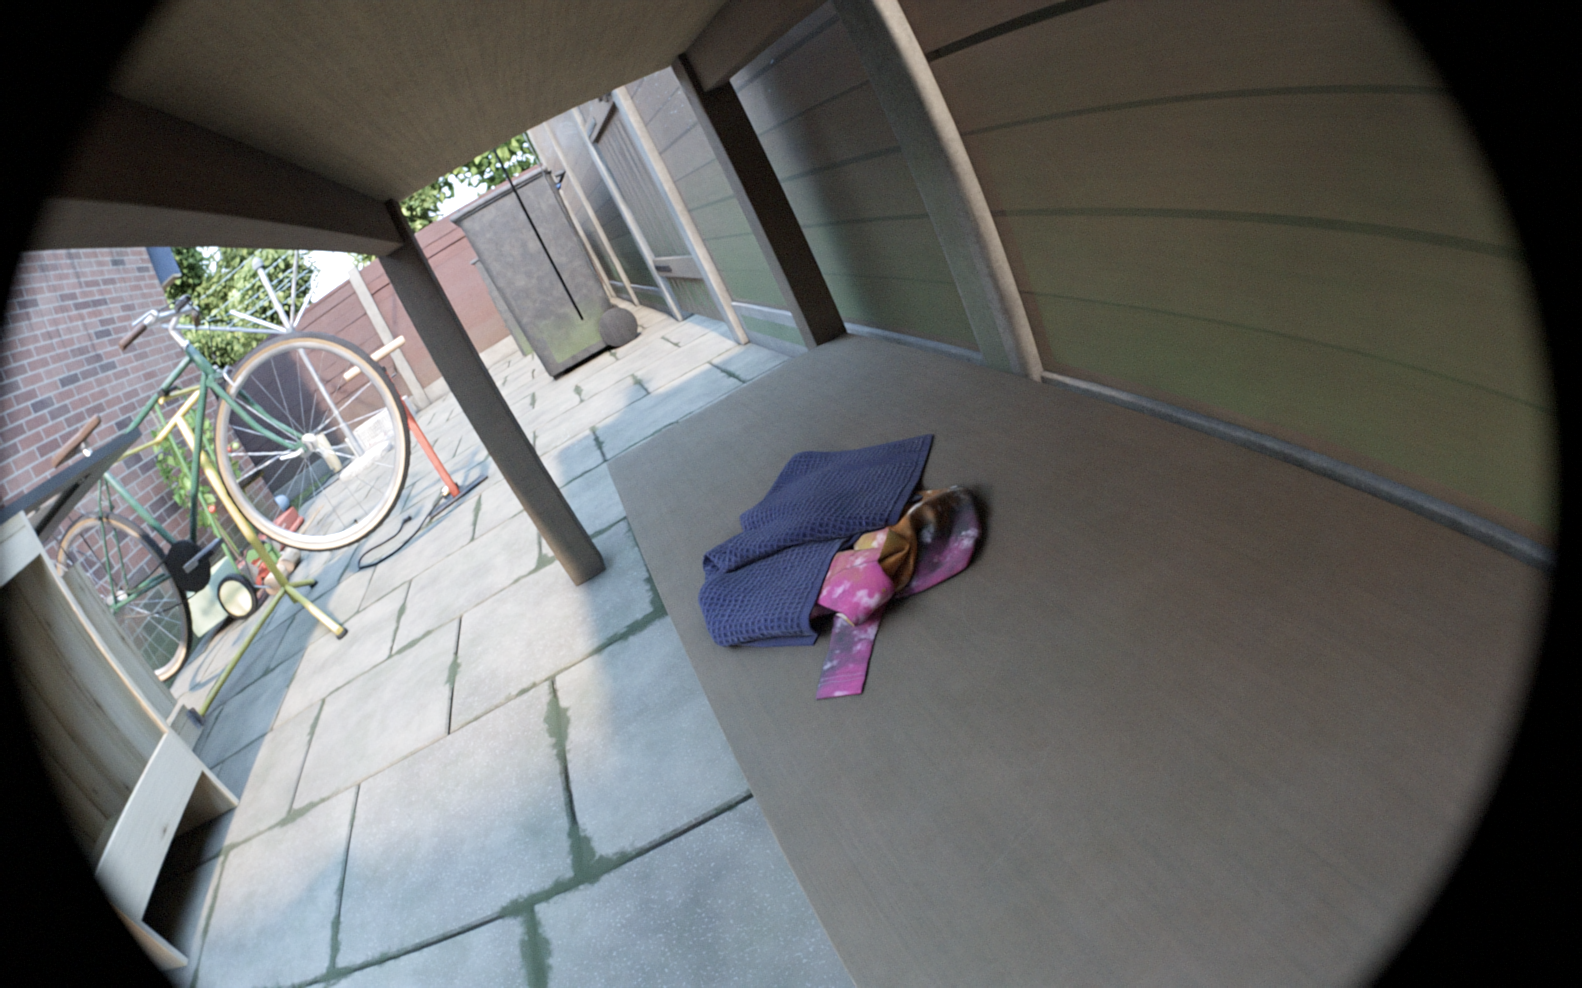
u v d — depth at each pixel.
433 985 0.576
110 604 1.551
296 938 0.687
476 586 1.554
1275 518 0.453
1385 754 0.254
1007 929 0.303
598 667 1.049
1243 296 0.519
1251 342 0.538
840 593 0.591
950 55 0.686
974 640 0.513
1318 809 0.258
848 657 0.555
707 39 0.967
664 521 0.942
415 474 3.175
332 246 0.678
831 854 0.399
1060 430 0.711
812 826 0.425
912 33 0.715
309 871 0.825
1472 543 0.309
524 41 0.622
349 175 0.723
